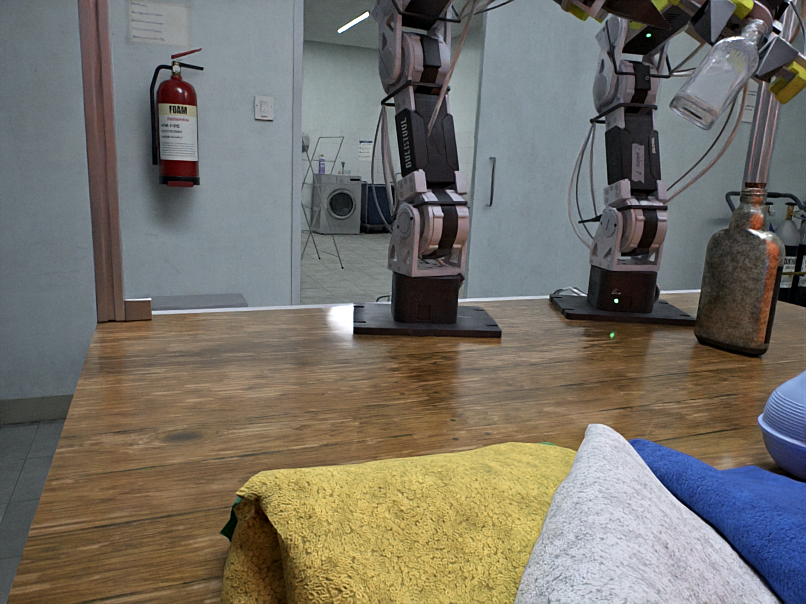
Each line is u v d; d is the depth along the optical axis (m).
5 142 2.239
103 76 0.673
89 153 0.685
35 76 2.230
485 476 0.267
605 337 0.773
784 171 3.757
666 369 0.658
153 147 2.319
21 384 2.434
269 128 2.574
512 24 2.823
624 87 0.851
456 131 8.065
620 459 0.275
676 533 0.232
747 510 0.272
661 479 0.327
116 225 0.711
